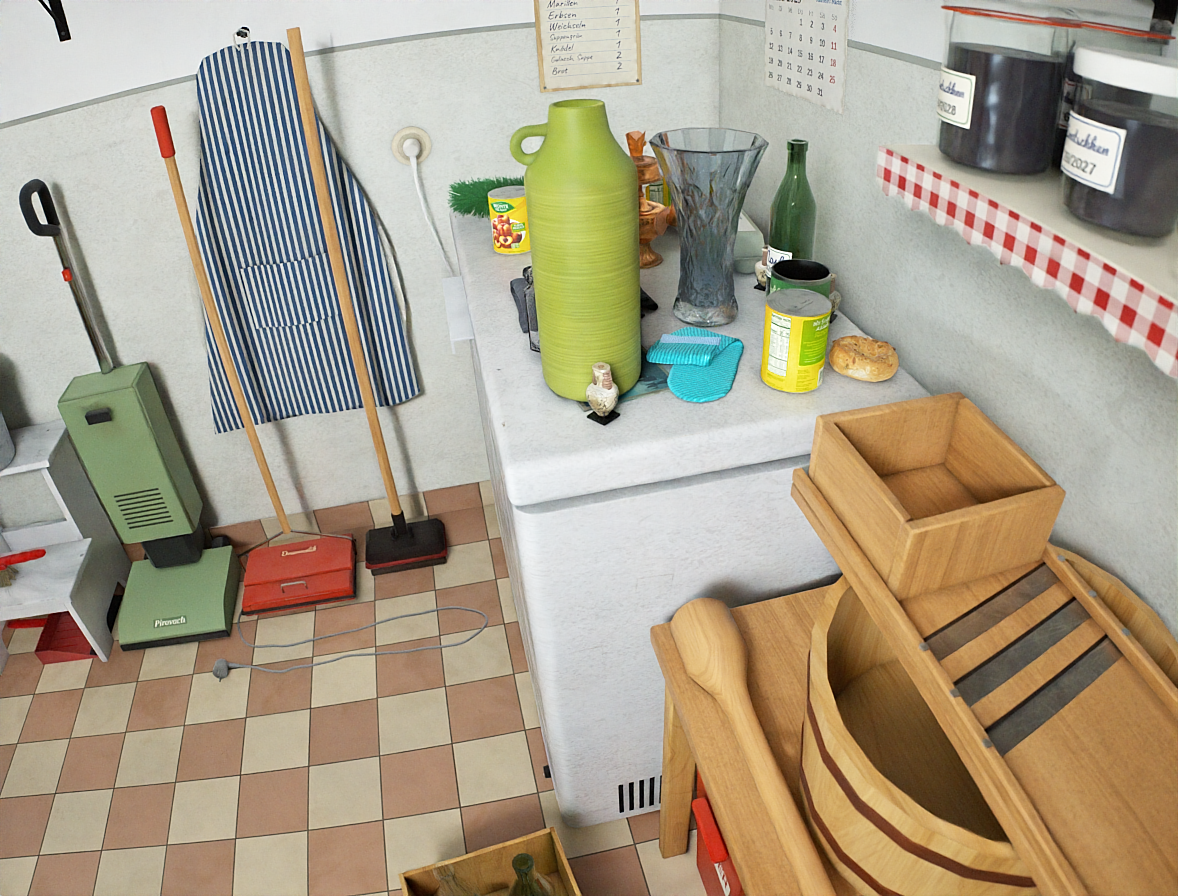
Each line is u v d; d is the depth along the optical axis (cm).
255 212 147.5
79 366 159.1
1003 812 46.9
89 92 126.9
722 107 157.9
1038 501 60.7
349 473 193.8
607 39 146.1
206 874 122.4
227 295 154.5
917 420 74.5
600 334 82.6
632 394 89.5
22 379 156.6
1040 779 48.0
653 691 107.0
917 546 59.7
